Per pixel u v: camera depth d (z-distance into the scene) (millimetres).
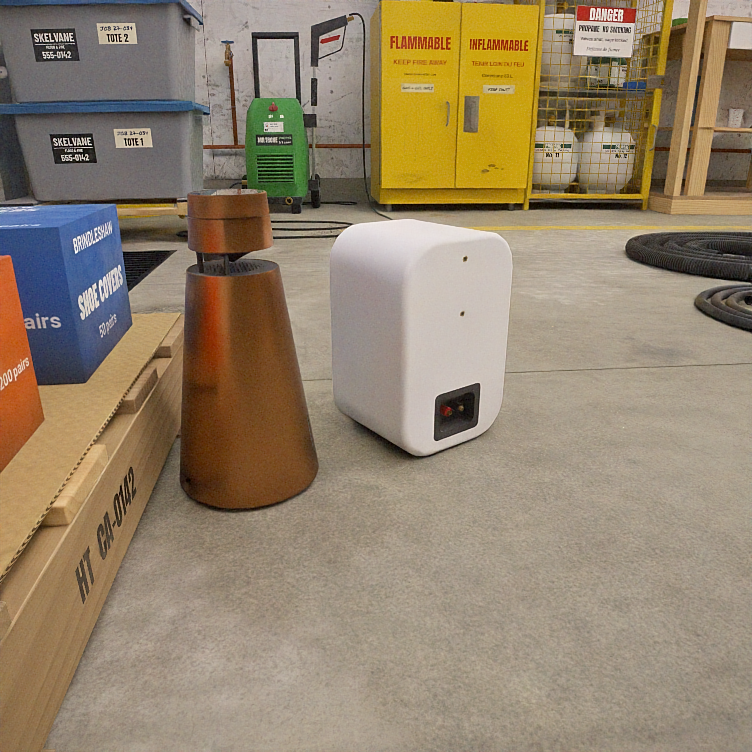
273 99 2824
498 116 2851
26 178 2497
